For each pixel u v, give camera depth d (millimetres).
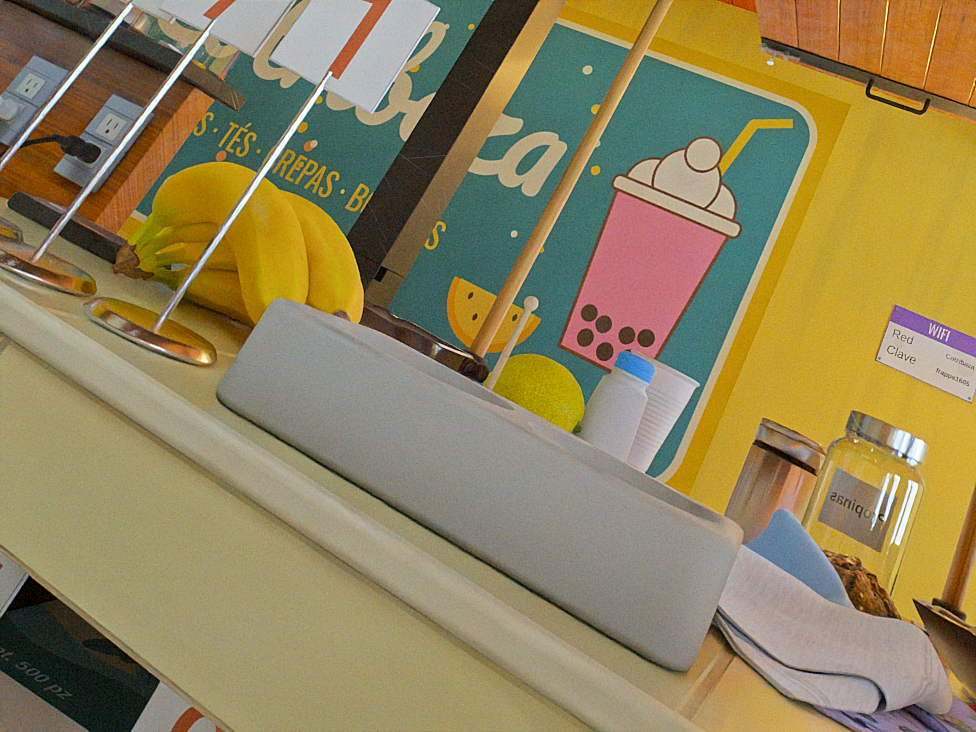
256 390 332
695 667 307
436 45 2879
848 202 2407
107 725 448
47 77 1093
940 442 2096
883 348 2213
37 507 299
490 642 254
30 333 325
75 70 466
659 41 2746
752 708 292
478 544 301
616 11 2827
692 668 303
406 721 252
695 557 294
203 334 467
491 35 1037
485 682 253
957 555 908
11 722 431
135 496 295
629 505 302
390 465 315
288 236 466
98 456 303
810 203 2423
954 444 2089
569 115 2675
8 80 1116
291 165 2756
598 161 2587
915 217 2357
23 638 484
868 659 380
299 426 324
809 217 2405
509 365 727
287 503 282
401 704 254
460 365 701
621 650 281
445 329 2425
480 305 2441
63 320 340
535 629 257
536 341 2368
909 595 1964
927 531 2016
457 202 2601
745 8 2743
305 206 527
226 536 284
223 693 263
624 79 1235
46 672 465
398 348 425
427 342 657
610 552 296
